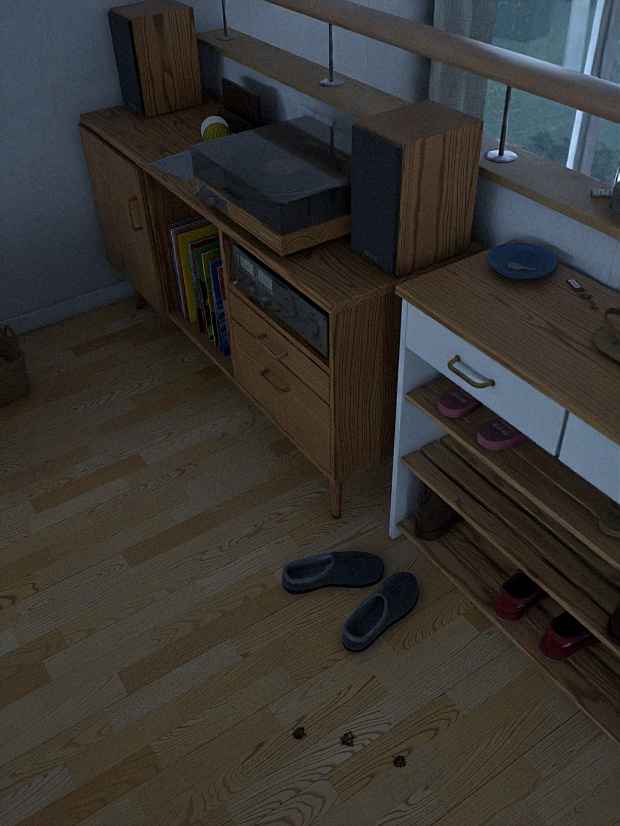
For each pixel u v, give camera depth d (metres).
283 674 1.792
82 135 2.591
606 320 1.379
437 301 1.555
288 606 1.936
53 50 2.470
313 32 2.946
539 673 1.776
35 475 2.323
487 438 1.614
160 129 2.449
